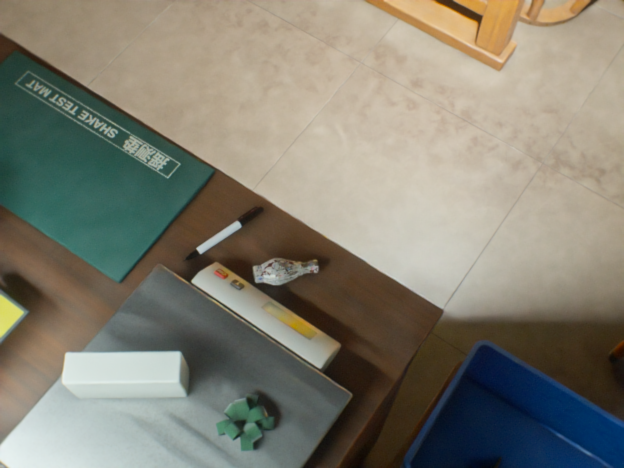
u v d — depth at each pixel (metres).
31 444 0.902
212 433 0.908
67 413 0.918
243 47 2.334
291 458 0.896
